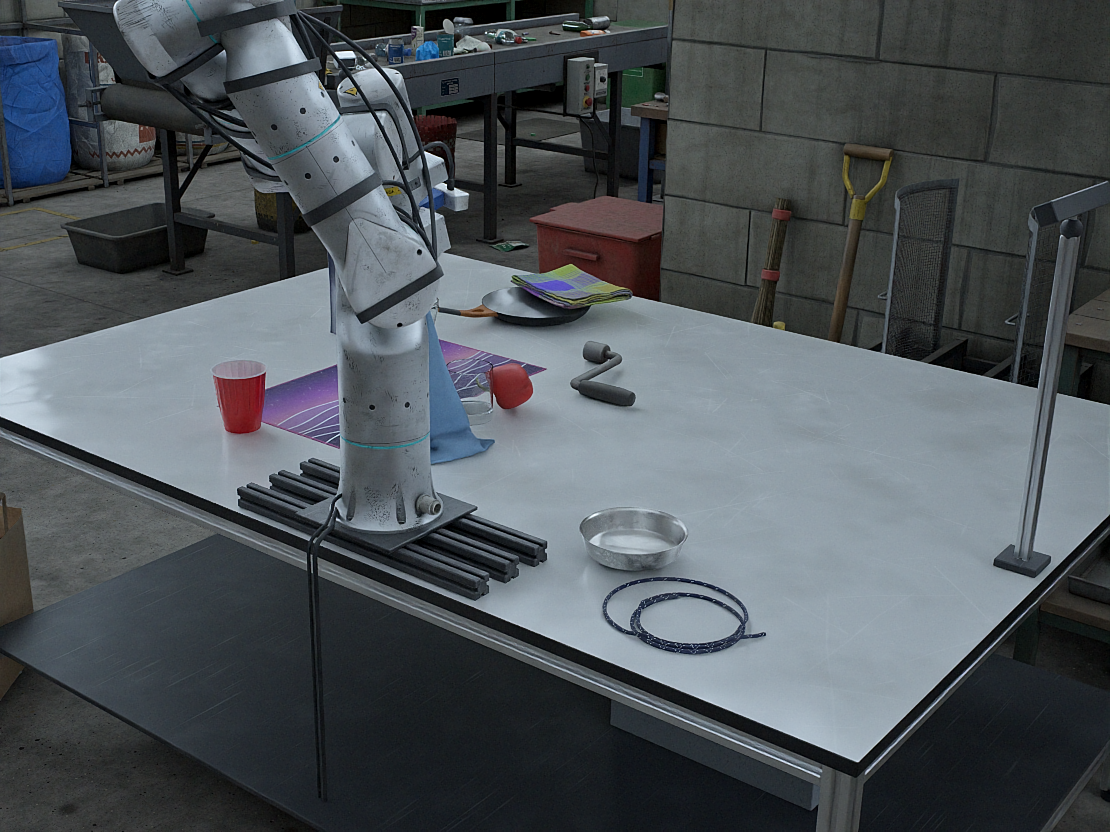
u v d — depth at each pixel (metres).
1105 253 3.428
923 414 2.588
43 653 2.808
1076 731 2.625
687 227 4.098
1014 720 2.655
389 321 1.860
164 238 6.201
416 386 1.983
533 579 1.978
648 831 2.335
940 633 1.863
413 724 2.606
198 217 5.955
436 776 2.462
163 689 2.697
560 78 6.826
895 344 3.575
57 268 6.149
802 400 2.643
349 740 2.556
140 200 7.329
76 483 4.110
